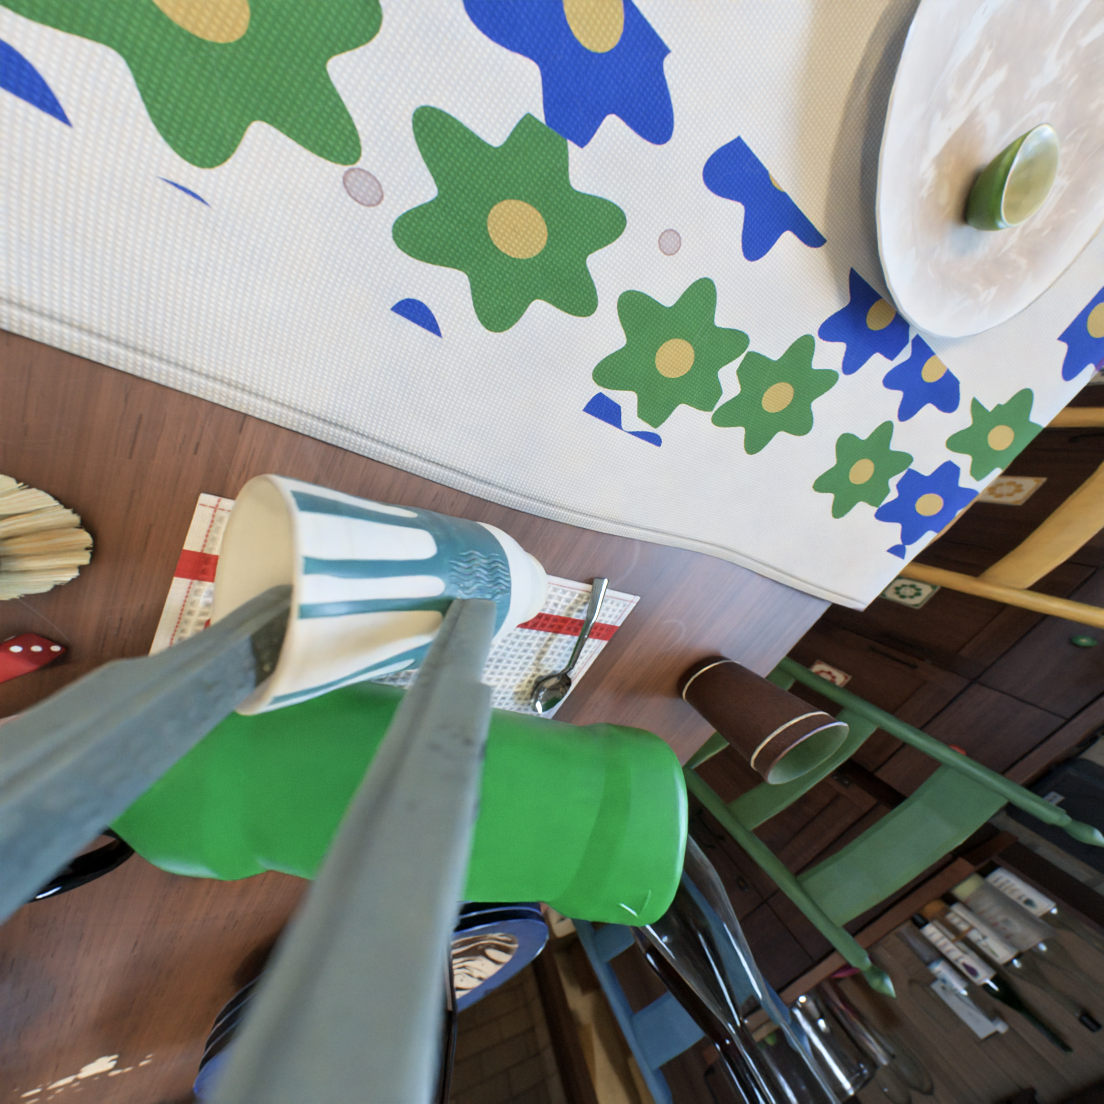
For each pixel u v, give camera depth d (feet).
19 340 0.334
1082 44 0.516
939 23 0.415
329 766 0.396
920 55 0.422
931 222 0.570
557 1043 6.769
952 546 3.682
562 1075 6.411
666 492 0.669
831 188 0.516
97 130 0.294
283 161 0.335
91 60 0.279
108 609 0.458
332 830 0.377
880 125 0.499
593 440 0.571
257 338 0.384
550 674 0.792
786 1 0.404
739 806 2.093
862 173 0.521
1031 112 0.541
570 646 0.772
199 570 0.465
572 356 0.501
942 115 0.498
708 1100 4.181
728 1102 3.935
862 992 3.971
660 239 0.472
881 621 3.950
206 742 0.378
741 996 1.720
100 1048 0.884
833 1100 3.424
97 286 0.332
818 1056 3.616
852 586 0.959
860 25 0.438
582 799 0.439
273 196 0.342
